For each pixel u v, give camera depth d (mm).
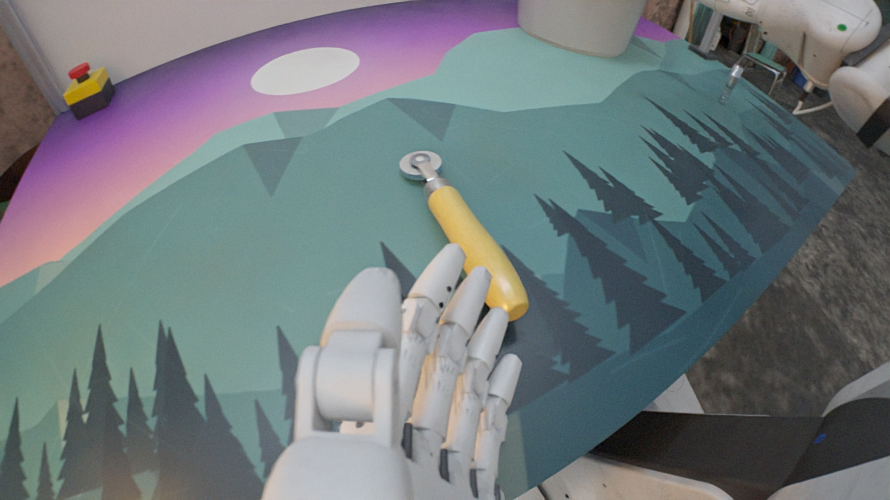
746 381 1019
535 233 314
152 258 274
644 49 653
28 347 205
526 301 238
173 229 295
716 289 291
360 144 372
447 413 129
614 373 243
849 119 245
